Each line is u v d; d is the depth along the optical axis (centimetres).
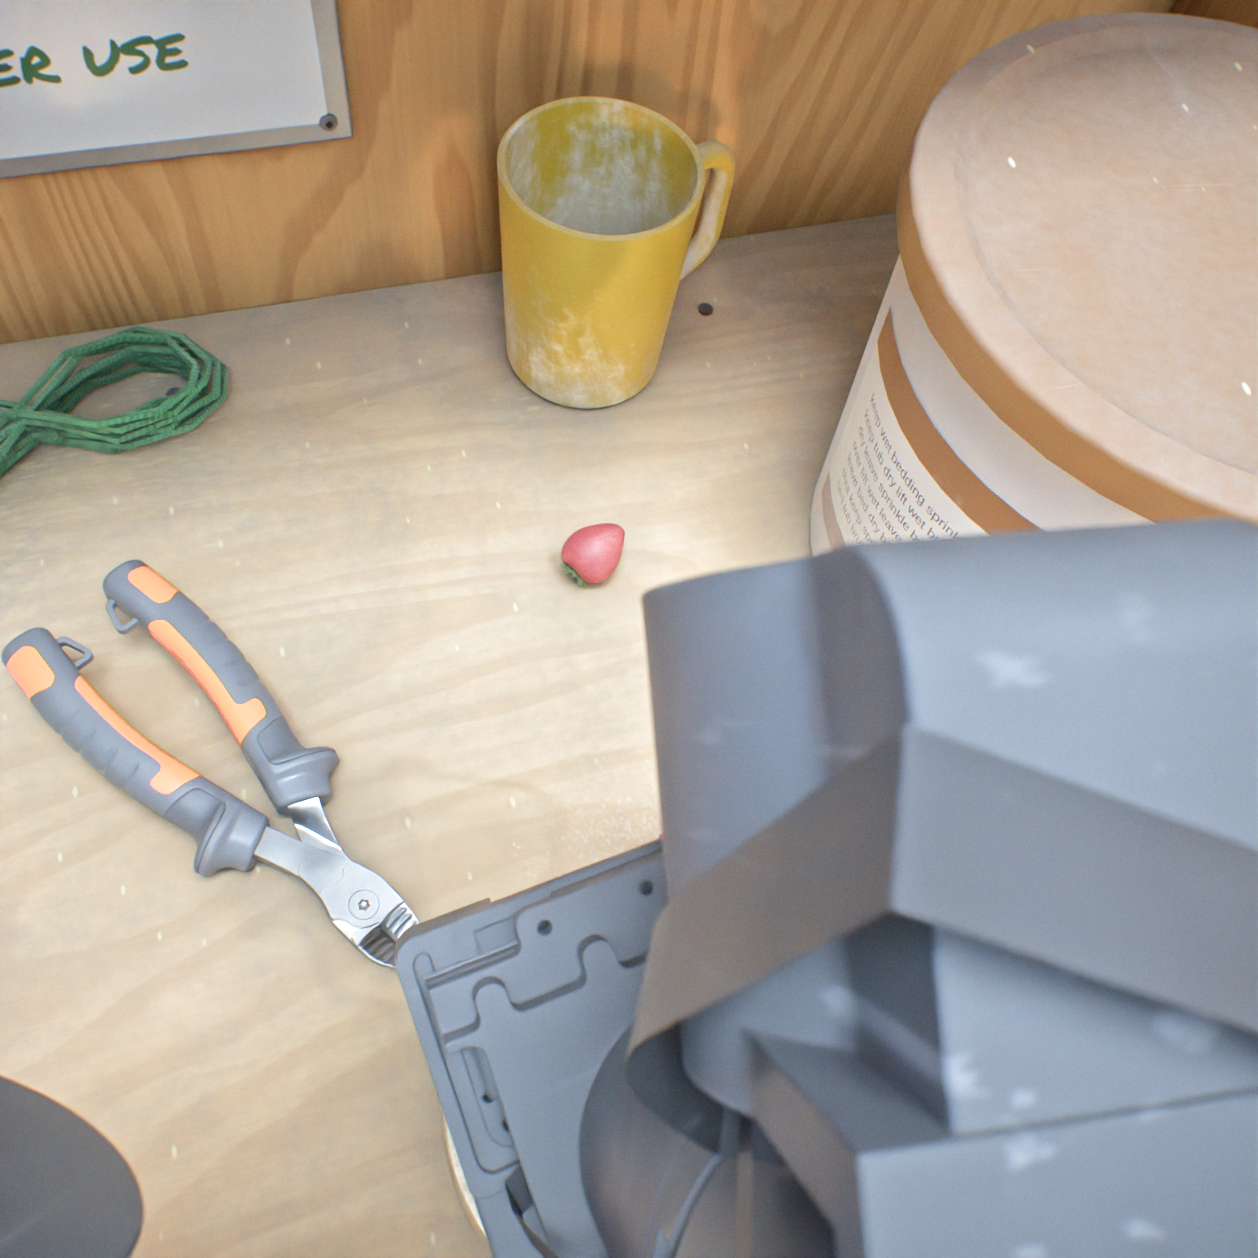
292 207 49.1
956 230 32.4
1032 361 30.3
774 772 10.1
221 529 47.2
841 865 7.6
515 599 47.0
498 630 46.3
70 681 40.4
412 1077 37.8
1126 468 29.3
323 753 40.8
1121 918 7.2
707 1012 11.0
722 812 10.6
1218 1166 7.9
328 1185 36.0
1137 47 38.3
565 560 46.6
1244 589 8.5
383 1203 35.9
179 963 38.8
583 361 48.7
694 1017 11.3
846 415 44.1
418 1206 36.0
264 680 44.2
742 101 51.4
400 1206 36.0
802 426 53.1
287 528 47.6
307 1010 38.5
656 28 46.7
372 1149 36.7
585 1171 18.5
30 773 41.5
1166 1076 8.0
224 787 41.9
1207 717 8.3
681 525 49.7
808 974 9.9
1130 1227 7.8
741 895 9.2
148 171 45.5
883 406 38.7
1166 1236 7.8
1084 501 32.1
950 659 8.0
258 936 39.5
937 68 53.1
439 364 52.7
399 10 42.7
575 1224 19.0
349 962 39.4
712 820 10.7
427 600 46.6
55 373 47.5
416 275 54.7
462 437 50.8
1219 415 30.5
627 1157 16.4
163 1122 36.4
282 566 46.7
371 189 49.5
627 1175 16.1
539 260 44.2
